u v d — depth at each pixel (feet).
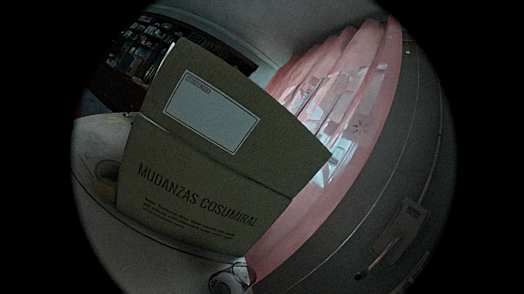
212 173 0.698
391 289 0.415
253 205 0.846
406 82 1.107
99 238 0.271
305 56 3.994
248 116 0.615
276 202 0.895
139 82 4.959
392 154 1.131
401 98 1.176
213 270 0.733
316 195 1.099
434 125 0.665
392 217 0.858
